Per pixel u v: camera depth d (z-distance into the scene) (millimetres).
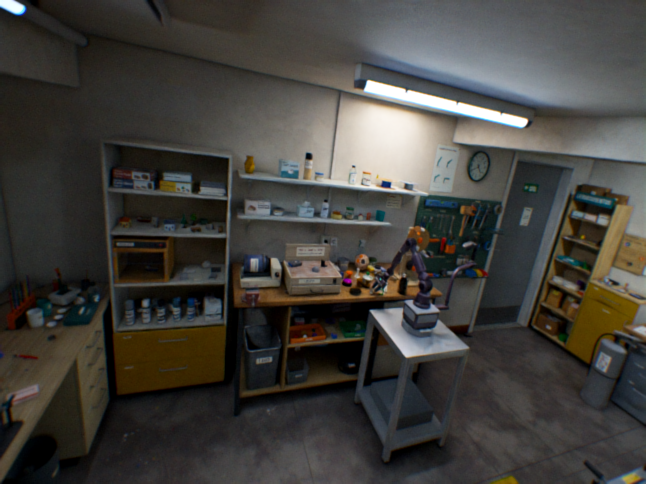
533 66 1180
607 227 3542
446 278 3659
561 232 4017
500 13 804
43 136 2039
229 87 2329
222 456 2095
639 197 3539
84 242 2289
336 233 2988
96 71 2039
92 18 1555
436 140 3080
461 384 3117
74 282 2339
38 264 2229
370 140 2839
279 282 2376
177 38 1687
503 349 3819
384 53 1330
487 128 2742
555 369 3598
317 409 2569
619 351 2928
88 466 1914
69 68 1887
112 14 1421
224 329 2471
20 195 2084
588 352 3694
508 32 912
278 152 2586
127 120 2171
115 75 2078
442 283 3659
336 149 2735
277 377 2599
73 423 1822
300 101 2532
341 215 2767
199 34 1523
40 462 1786
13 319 1751
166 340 2334
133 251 2117
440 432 2363
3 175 2025
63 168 2123
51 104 2008
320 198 2830
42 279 2263
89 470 1895
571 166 3835
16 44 1399
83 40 1694
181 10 1202
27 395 1387
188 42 1740
